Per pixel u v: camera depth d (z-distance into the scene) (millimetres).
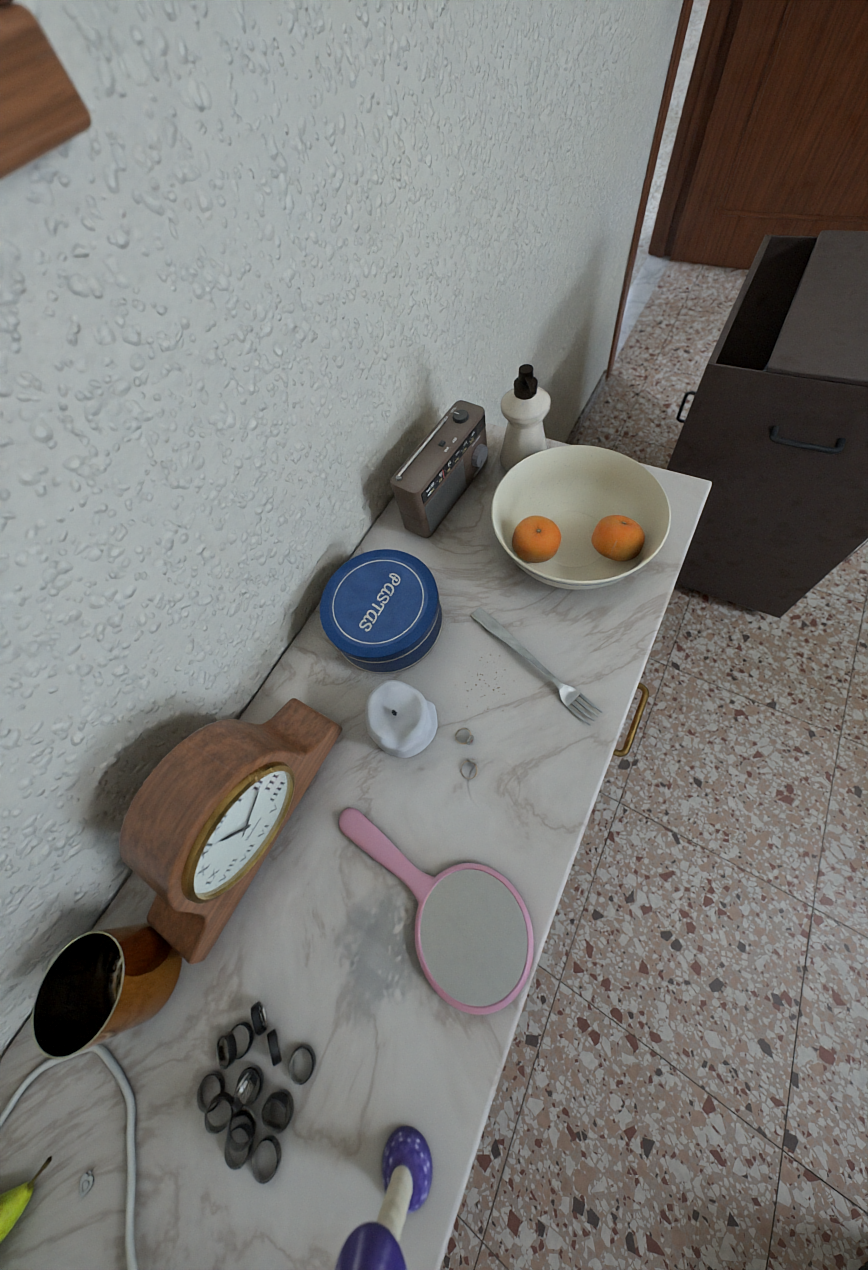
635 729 654
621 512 679
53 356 328
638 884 1143
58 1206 447
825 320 878
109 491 392
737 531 1169
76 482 368
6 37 248
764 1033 999
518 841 518
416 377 734
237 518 522
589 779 536
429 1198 409
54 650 399
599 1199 933
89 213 319
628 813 1217
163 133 340
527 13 657
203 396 434
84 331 338
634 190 1386
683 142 2011
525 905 489
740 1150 935
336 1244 406
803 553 1125
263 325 463
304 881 533
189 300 393
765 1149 932
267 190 419
